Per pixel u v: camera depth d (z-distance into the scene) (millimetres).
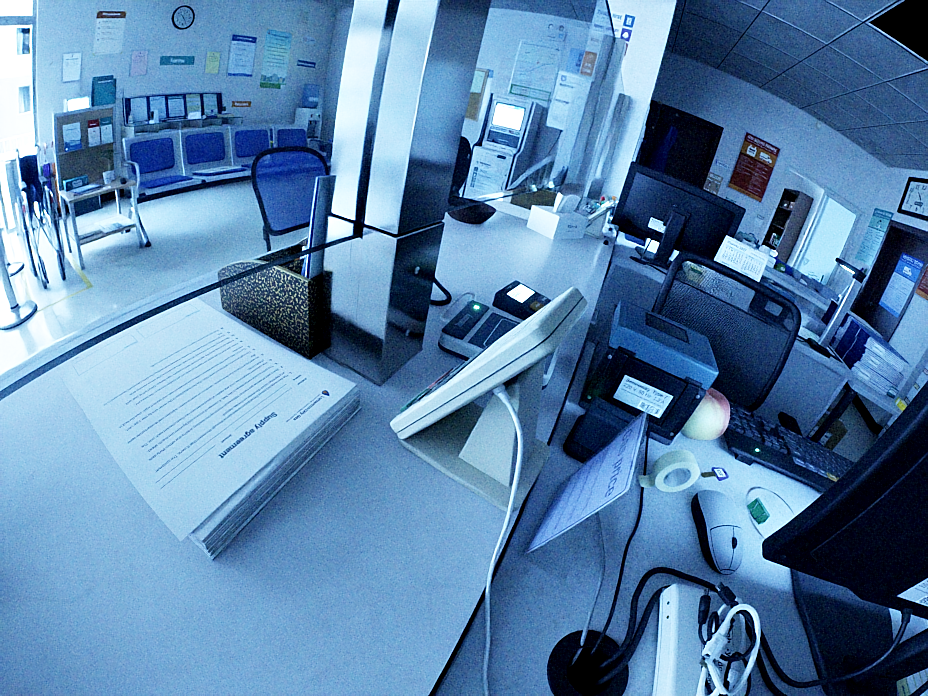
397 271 352
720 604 238
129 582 166
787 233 5374
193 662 144
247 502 238
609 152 2315
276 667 164
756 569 299
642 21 1820
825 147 2891
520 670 210
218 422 281
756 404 965
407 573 247
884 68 1109
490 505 316
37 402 237
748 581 286
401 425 331
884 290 2621
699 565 304
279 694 149
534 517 335
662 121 3872
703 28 2341
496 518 305
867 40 1009
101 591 148
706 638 210
